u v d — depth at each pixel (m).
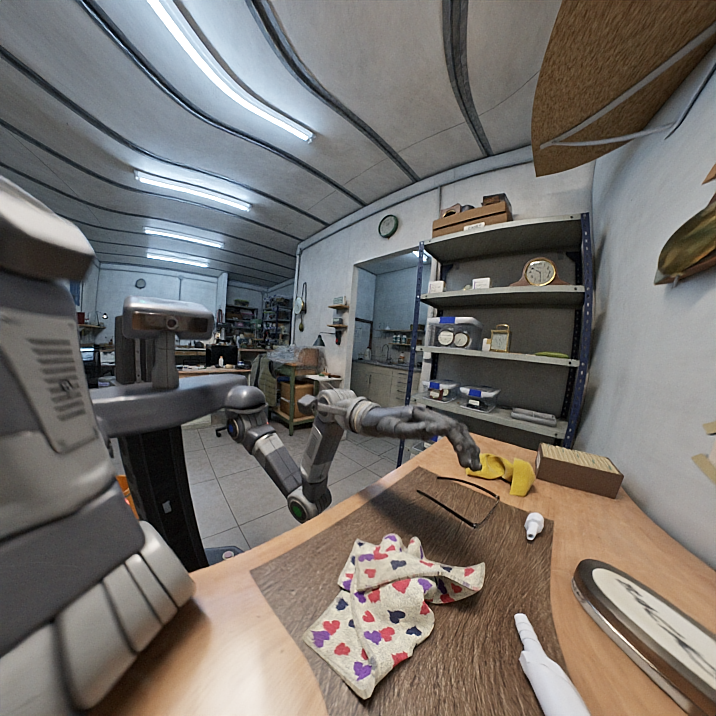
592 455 0.413
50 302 0.098
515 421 0.961
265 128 1.114
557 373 1.081
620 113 0.488
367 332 4.437
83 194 1.457
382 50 0.678
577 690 0.121
